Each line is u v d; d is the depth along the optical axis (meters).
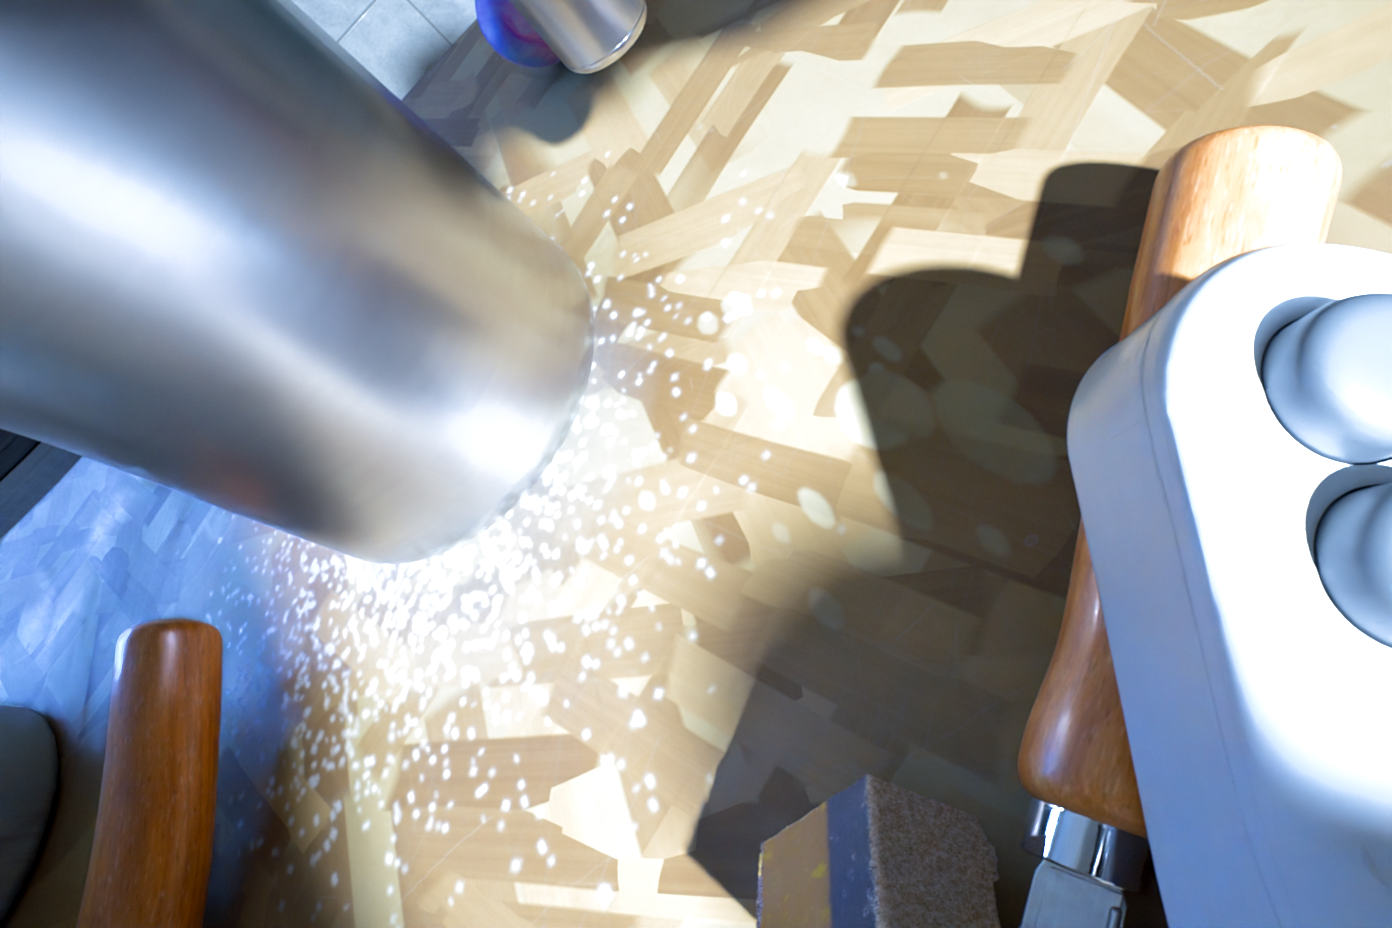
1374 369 0.071
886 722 0.135
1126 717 0.093
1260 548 0.073
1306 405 0.073
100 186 0.118
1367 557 0.068
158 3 0.121
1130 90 0.158
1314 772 0.069
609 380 0.204
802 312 0.180
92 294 0.124
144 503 0.314
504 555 0.198
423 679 0.196
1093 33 0.168
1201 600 0.078
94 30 0.115
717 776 0.147
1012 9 0.183
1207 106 0.148
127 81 0.117
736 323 0.189
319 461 0.162
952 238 0.167
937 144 0.178
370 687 0.204
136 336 0.130
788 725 0.144
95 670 0.282
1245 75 0.147
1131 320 0.120
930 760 0.129
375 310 0.152
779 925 0.109
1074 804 0.099
